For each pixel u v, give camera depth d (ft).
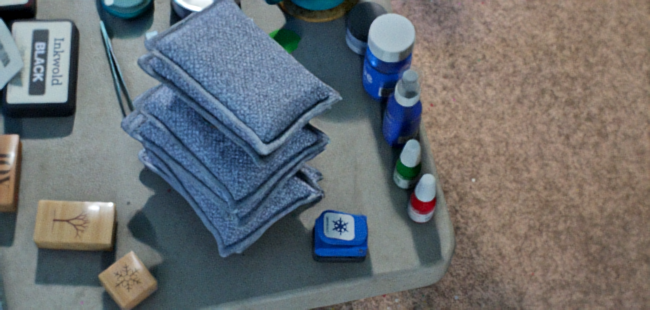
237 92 3.325
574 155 6.680
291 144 3.520
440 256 3.786
